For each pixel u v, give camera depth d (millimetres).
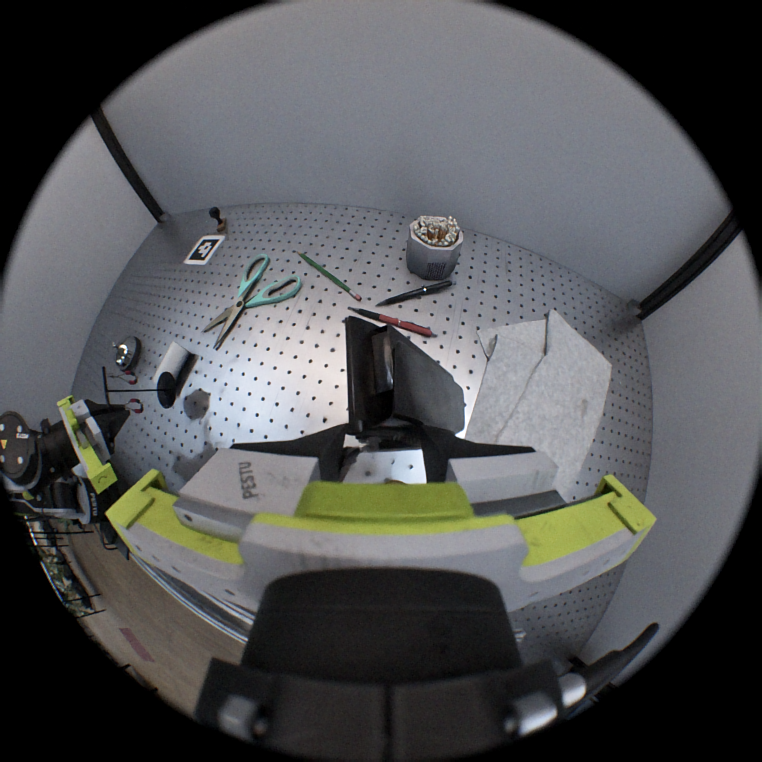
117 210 347
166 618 745
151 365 371
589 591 226
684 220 134
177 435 330
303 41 105
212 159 351
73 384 363
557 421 320
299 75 177
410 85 191
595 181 219
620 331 380
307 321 385
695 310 200
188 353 358
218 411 343
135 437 326
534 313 388
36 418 198
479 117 216
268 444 90
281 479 65
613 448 310
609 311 395
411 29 85
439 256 351
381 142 310
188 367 370
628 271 331
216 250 453
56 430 98
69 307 302
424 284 404
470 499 69
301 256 423
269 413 342
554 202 304
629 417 324
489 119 213
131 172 305
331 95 223
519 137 222
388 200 439
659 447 276
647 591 131
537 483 68
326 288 405
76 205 178
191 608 214
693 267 174
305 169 391
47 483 66
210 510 50
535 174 273
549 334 360
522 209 352
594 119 118
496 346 347
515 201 343
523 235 406
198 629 769
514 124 204
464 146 278
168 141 260
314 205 482
